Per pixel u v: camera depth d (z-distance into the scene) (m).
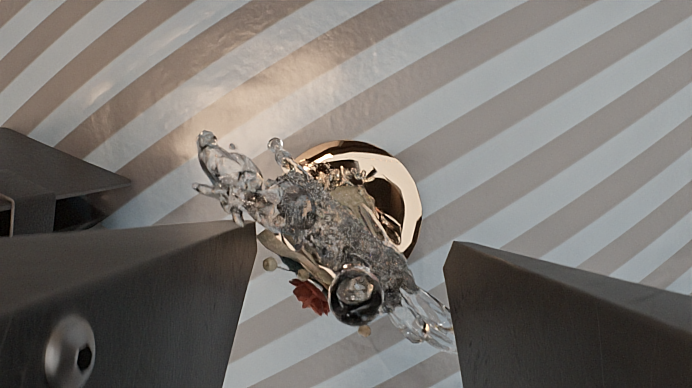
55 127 0.156
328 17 0.153
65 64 0.153
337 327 0.168
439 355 0.170
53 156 0.144
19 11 0.149
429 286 0.167
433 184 0.162
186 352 0.053
